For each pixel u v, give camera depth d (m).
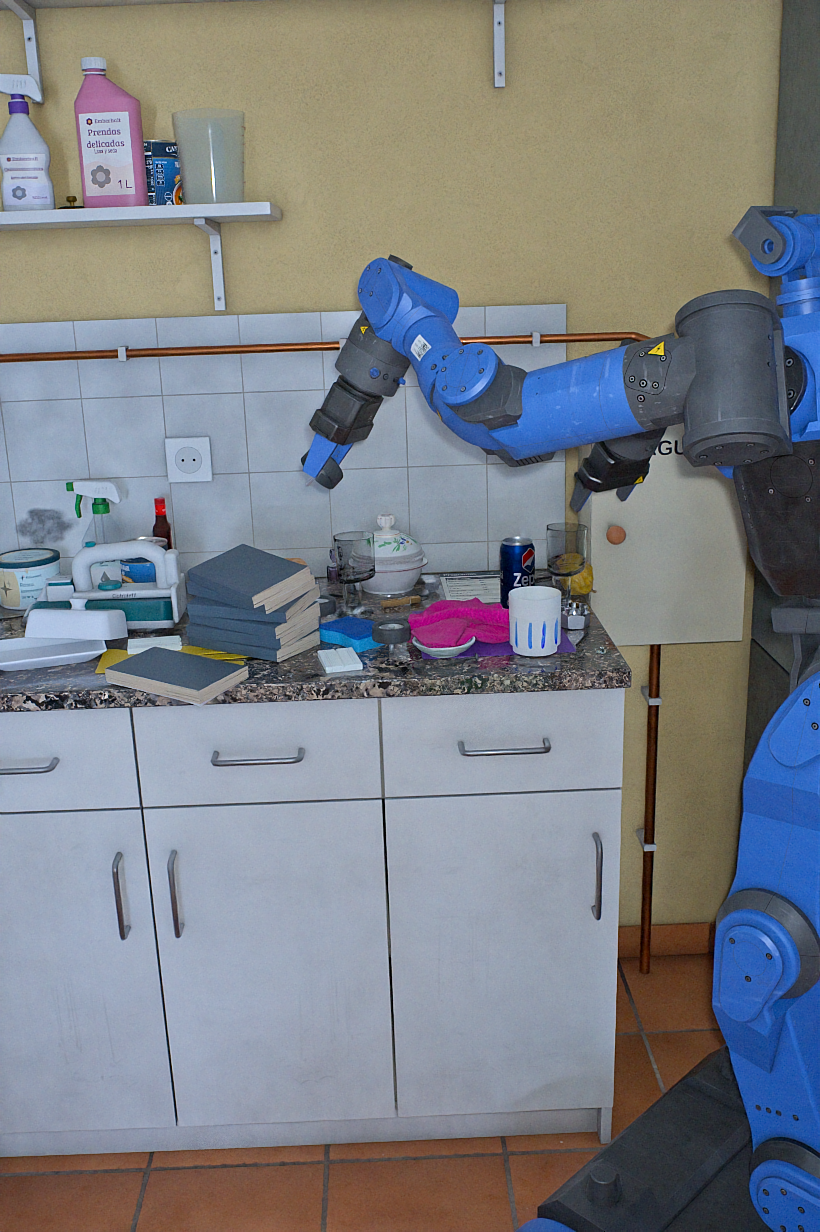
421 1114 1.923
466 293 2.107
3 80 1.845
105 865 1.774
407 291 1.391
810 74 1.856
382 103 2.011
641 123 2.032
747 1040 1.480
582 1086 1.916
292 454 2.173
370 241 2.077
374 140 2.028
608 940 1.837
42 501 2.185
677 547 2.108
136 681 1.661
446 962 1.840
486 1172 1.922
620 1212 1.560
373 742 1.728
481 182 2.053
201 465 2.164
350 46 1.983
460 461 2.186
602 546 2.104
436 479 2.194
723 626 2.154
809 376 1.154
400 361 1.473
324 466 1.538
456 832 1.774
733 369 1.082
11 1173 1.951
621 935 2.492
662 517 2.091
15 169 1.874
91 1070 1.881
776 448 1.107
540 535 2.231
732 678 2.338
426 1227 1.814
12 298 2.087
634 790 2.403
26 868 1.772
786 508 1.235
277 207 1.961
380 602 2.065
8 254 2.065
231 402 2.142
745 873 1.453
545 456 1.274
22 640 1.855
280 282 2.093
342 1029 1.871
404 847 1.779
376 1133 1.992
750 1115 1.534
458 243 2.082
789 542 1.250
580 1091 1.919
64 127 2.007
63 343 2.103
